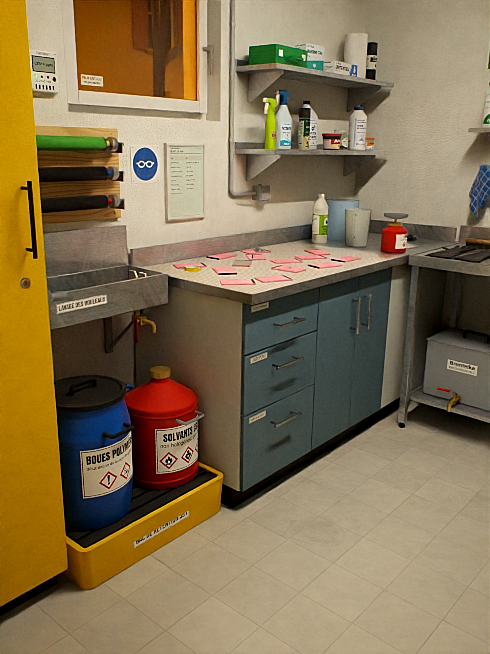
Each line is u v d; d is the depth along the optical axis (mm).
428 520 2411
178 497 2261
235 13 2745
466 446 3016
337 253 2987
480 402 3015
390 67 3471
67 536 2017
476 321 3440
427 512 2464
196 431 2350
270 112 2803
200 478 2381
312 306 2507
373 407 3108
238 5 2749
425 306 3349
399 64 3434
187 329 2411
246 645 1793
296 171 3302
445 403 3089
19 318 1670
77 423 1941
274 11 2931
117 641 1799
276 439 2499
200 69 2720
